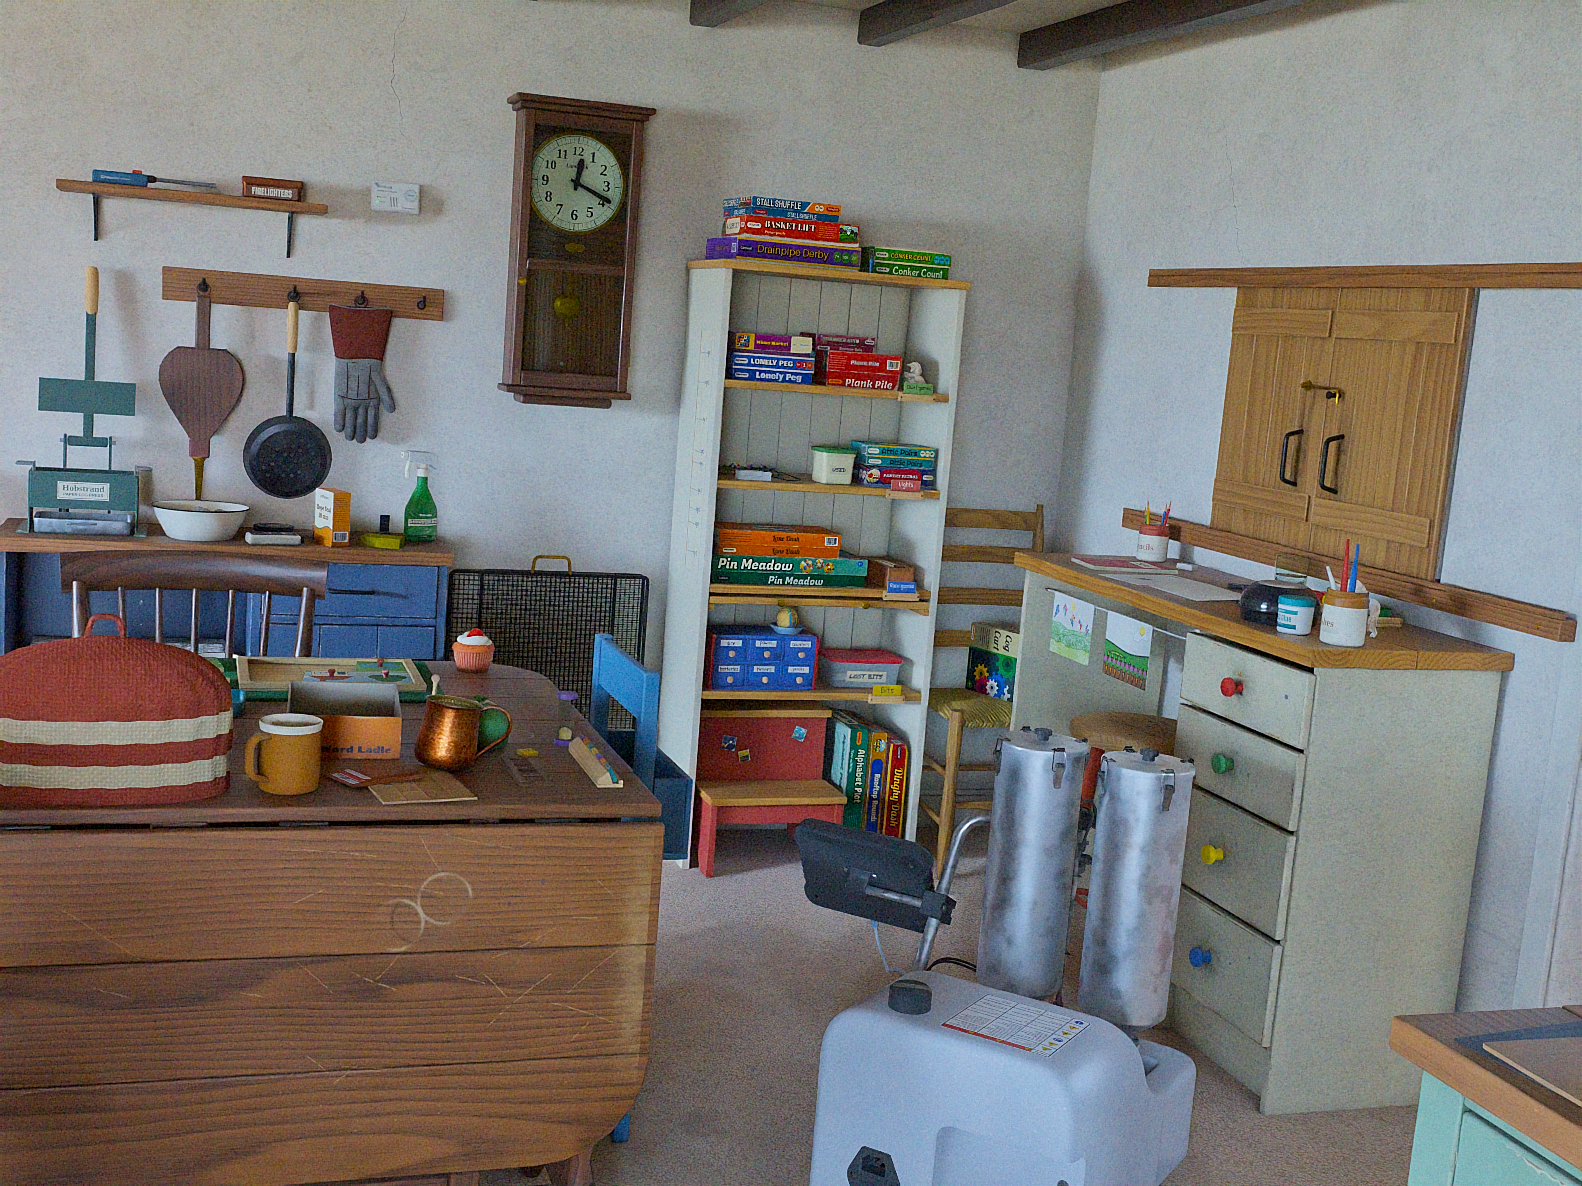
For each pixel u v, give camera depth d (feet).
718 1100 10.695
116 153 13.939
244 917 7.470
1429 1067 4.661
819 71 15.553
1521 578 11.043
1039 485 16.873
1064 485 16.825
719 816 14.962
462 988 7.815
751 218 14.461
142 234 14.093
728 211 14.947
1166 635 15.003
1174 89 15.129
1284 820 10.864
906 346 16.112
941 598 16.483
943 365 15.306
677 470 15.610
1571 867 10.637
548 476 15.410
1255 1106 11.235
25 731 7.233
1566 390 10.728
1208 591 12.687
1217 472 14.148
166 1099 7.497
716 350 14.548
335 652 13.988
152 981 7.397
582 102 14.479
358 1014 7.691
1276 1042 11.032
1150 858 9.756
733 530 14.858
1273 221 13.684
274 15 14.124
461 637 10.574
